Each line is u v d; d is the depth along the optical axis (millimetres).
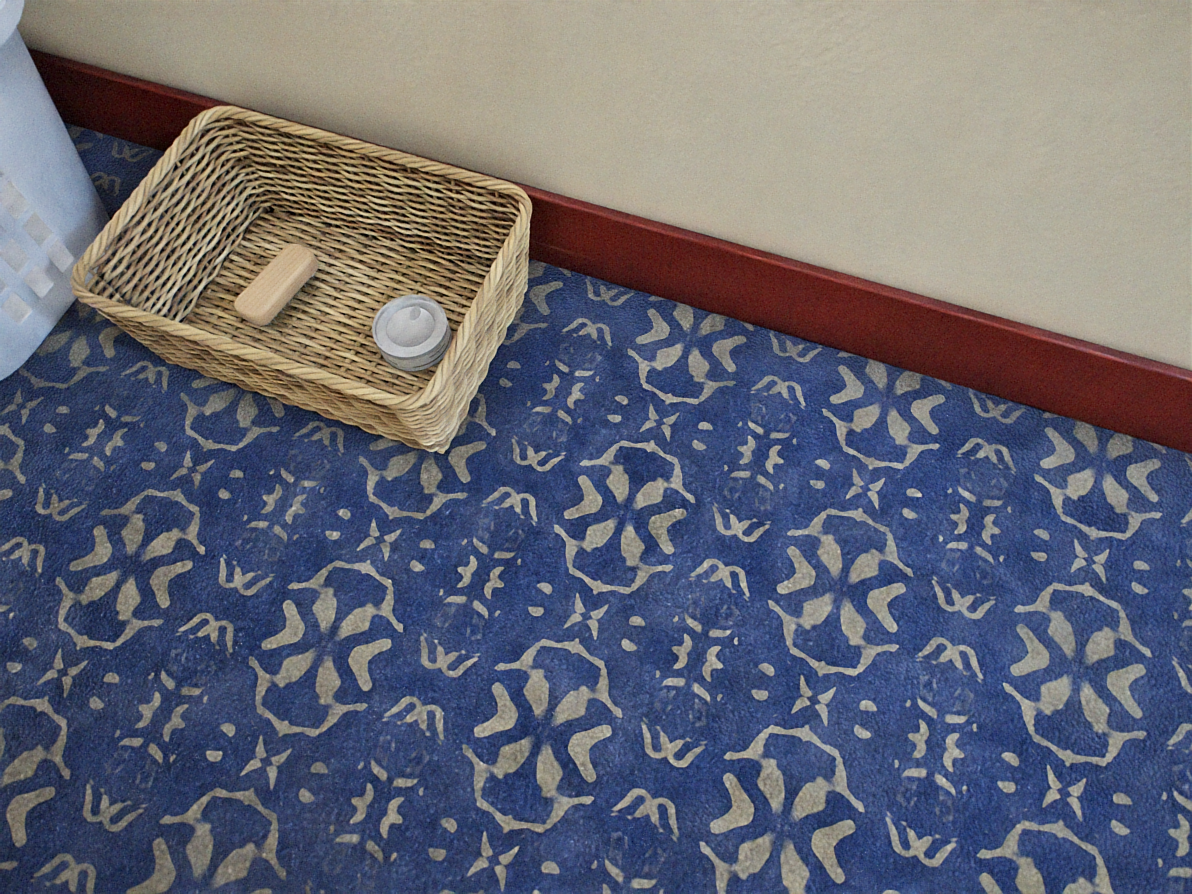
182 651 654
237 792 607
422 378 757
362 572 681
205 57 744
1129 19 432
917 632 651
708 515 698
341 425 743
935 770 605
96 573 684
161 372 771
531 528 696
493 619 661
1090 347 650
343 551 689
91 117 888
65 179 739
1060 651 642
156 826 597
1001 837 585
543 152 692
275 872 583
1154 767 603
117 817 600
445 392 638
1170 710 621
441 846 588
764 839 587
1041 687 630
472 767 612
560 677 640
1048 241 581
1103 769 603
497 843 589
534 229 775
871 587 668
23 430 746
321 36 665
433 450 717
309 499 711
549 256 805
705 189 661
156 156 896
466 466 722
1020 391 724
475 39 609
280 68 719
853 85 528
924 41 484
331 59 685
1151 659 638
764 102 565
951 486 706
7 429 747
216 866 585
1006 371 707
